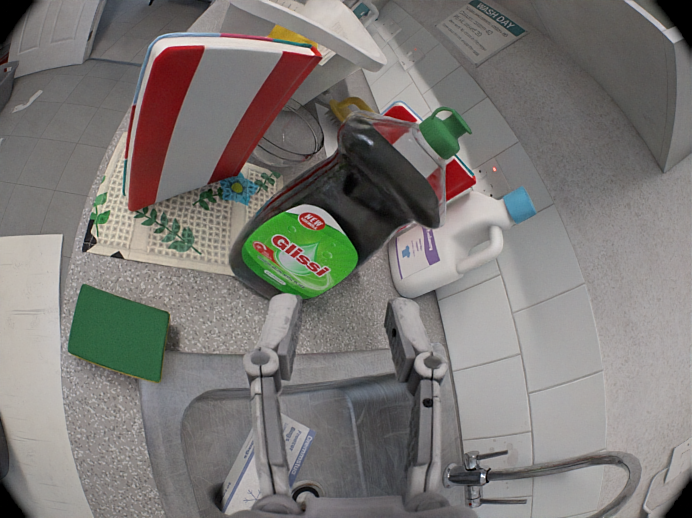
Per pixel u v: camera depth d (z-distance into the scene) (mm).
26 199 600
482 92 526
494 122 503
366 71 888
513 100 472
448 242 423
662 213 224
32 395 146
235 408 400
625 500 72
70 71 796
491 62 510
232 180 360
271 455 58
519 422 383
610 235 316
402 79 738
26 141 585
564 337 359
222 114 218
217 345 272
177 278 270
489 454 354
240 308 307
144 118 153
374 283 468
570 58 340
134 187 217
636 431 194
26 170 599
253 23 288
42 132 673
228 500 282
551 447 317
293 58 201
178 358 236
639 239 268
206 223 313
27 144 593
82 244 202
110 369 169
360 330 409
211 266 299
